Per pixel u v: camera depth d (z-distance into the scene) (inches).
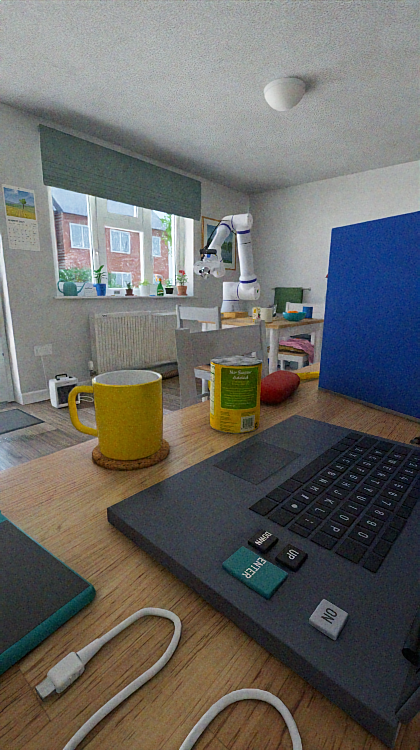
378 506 11.96
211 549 9.91
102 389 15.09
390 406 23.03
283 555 9.50
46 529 11.62
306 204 170.87
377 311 23.13
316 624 7.54
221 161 141.93
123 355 138.05
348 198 157.91
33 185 108.00
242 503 12.10
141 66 82.24
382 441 17.14
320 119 106.81
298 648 7.14
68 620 8.39
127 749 6.00
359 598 8.33
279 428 18.86
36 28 70.25
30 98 96.05
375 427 20.77
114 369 135.72
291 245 179.72
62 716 6.46
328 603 8.03
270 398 24.27
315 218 169.23
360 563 9.42
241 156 136.55
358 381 25.07
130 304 142.93
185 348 30.00
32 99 96.56
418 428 20.65
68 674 6.96
